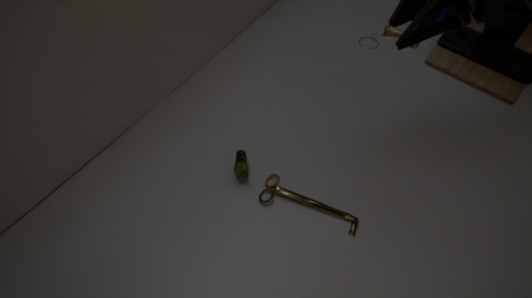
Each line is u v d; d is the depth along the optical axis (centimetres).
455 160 73.3
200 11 74.6
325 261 63.5
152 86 75.1
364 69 84.6
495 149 74.6
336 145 74.7
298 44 88.3
